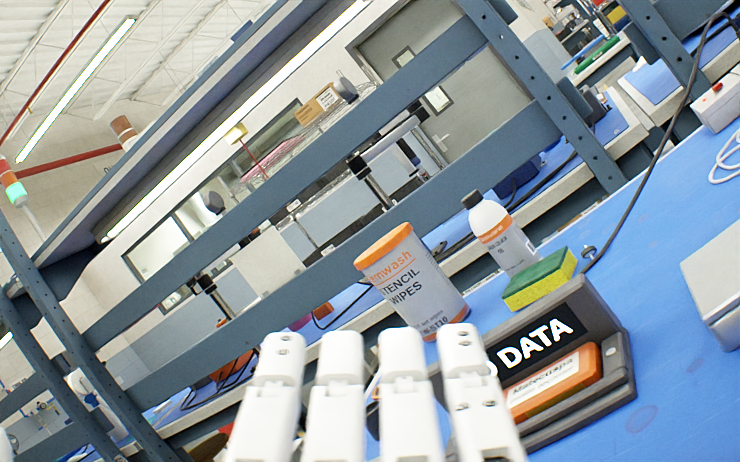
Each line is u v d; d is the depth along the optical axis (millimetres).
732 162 695
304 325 1848
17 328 1779
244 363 1868
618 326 515
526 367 542
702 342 424
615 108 1491
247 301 5954
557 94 1161
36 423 4904
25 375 5193
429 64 1296
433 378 574
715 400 347
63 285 1823
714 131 827
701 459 303
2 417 1989
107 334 1689
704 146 829
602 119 1495
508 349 546
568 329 526
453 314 933
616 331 513
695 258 475
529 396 495
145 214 6243
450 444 527
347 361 181
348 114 1364
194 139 1666
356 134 1363
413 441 137
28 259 1752
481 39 1256
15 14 5614
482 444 132
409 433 140
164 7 7925
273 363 181
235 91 1608
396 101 1327
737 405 323
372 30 5257
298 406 169
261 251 1489
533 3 14852
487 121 5140
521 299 799
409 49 5284
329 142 1385
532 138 1244
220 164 5866
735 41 1110
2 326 2087
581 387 465
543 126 1234
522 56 1175
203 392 1879
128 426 1642
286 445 142
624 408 423
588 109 1202
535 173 1474
